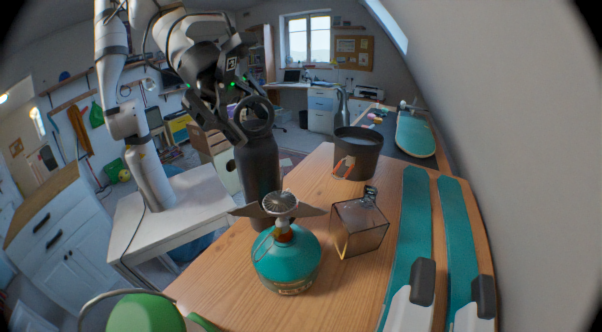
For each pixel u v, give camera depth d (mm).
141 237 379
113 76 261
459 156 731
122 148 2031
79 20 630
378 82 2504
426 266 209
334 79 2829
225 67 211
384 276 278
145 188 409
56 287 345
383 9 981
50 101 768
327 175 541
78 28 706
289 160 2164
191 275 280
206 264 303
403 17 355
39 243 298
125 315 79
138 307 88
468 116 291
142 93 2063
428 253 291
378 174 541
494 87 118
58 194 450
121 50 244
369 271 290
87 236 637
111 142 1841
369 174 502
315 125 2777
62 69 783
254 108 291
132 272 351
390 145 805
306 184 507
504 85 94
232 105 1278
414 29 338
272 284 240
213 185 573
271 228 275
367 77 2547
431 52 328
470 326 130
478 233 317
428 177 505
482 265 248
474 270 236
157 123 2213
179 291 250
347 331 208
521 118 86
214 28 193
